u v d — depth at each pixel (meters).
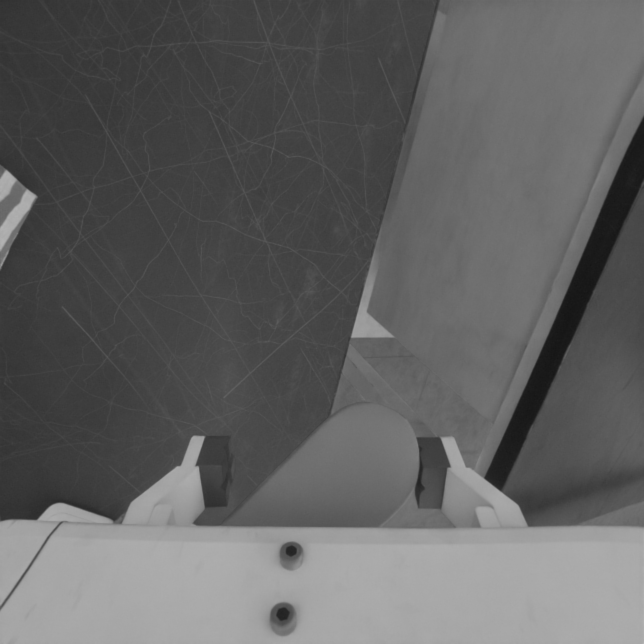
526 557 0.109
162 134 0.237
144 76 0.222
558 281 0.548
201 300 0.287
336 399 1.534
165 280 0.272
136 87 0.223
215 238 0.274
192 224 0.264
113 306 0.265
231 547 0.114
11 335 0.247
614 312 0.514
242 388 0.332
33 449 0.282
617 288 0.494
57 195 0.228
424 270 0.823
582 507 0.742
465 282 0.738
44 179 0.223
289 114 0.261
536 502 0.647
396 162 0.305
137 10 0.209
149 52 0.219
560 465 0.628
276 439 0.369
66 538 0.117
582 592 0.101
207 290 0.286
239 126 0.252
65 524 0.122
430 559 0.110
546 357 0.526
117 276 0.259
